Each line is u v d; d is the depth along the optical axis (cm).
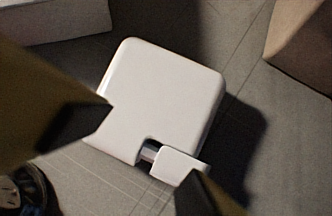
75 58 17.8
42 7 13.4
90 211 16.1
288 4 15.3
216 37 17.8
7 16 13.7
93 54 17.8
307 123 16.8
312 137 16.6
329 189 16.0
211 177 16.3
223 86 14.2
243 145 16.6
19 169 15.6
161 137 13.7
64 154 16.7
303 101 17.0
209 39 17.8
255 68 17.4
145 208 16.1
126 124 13.8
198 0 18.3
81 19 15.7
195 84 14.1
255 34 17.8
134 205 16.1
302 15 12.0
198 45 17.8
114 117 13.9
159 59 14.4
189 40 17.8
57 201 16.2
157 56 14.4
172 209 16.0
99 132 13.8
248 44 17.7
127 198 16.2
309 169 16.3
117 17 18.2
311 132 16.7
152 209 16.1
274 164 16.4
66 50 17.9
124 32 18.0
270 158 16.4
